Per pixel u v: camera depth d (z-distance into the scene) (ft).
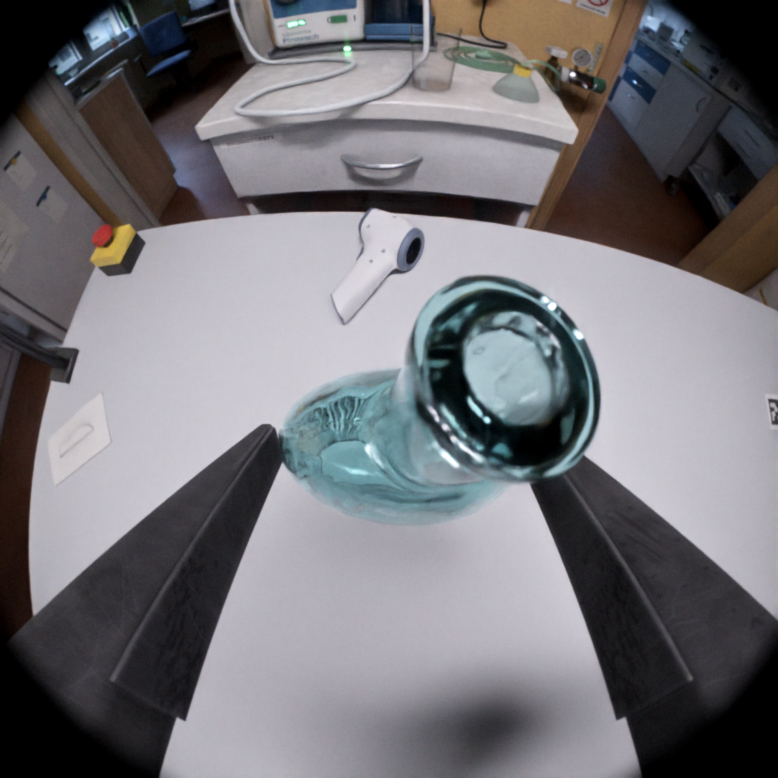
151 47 4.941
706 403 1.108
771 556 0.824
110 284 1.336
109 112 2.611
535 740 0.694
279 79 1.251
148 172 4.009
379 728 0.750
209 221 1.429
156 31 4.523
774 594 0.740
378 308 1.241
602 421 1.097
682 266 4.165
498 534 0.986
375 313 1.235
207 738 0.676
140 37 4.662
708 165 4.086
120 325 1.250
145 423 1.103
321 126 1.265
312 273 1.298
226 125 1.149
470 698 0.790
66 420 1.100
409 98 1.107
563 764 0.622
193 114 6.143
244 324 1.229
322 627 0.890
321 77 1.185
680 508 0.973
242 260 1.332
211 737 0.681
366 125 1.265
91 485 1.012
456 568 0.955
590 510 0.178
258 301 1.261
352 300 1.133
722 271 3.566
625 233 4.473
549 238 1.366
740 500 0.952
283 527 0.997
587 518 0.176
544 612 0.890
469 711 0.770
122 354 1.201
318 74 1.244
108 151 2.953
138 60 5.236
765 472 0.979
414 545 0.981
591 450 1.065
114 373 1.172
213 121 1.120
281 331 1.216
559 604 0.896
